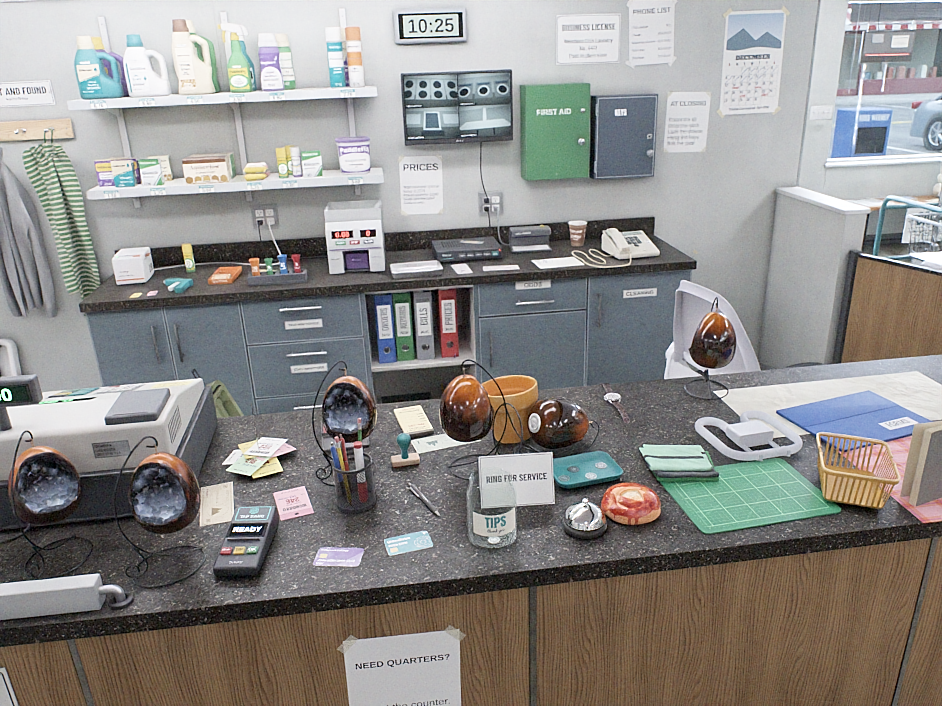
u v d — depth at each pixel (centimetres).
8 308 349.6
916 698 165.6
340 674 140.4
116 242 345.5
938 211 459.0
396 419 190.3
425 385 391.0
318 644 137.1
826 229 341.1
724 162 371.4
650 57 347.3
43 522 134.0
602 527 142.1
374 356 344.4
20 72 314.4
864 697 163.0
